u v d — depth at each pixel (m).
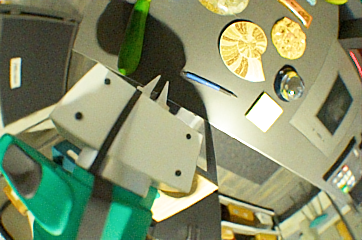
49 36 0.800
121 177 0.082
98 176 0.076
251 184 1.533
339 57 0.214
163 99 0.162
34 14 0.559
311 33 0.220
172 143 0.126
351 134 0.274
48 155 1.189
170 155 0.119
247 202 1.667
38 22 0.614
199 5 0.256
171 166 0.116
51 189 0.051
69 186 0.057
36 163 0.051
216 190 1.634
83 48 0.328
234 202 1.533
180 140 0.132
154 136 0.117
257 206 1.684
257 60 0.253
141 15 0.252
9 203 0.497
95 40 0.316
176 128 0.135
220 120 0.344
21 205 0.462
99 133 0.091
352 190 0.335
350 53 0.182
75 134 0.080
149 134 0.115
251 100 0.314
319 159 0.334
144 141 0.110
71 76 1.382
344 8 0.144
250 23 0.235
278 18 0.231
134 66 0.291
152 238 0.158
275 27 0.234
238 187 1.576
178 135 0.133
